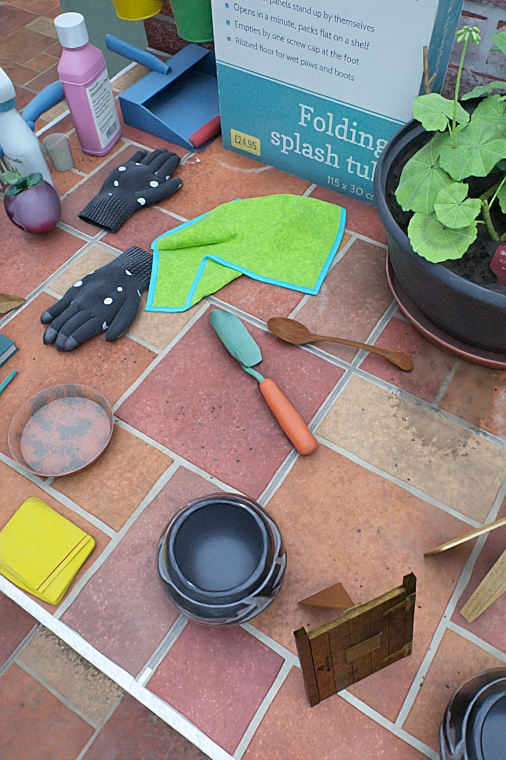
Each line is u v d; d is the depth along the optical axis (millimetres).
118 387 754
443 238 615
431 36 698
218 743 538
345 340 761
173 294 835
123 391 751
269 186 964
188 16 915
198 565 618
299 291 837
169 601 547
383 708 551
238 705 555
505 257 631
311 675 509
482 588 524
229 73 899
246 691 561
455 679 563
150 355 781
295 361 771
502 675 490
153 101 1100
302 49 801
